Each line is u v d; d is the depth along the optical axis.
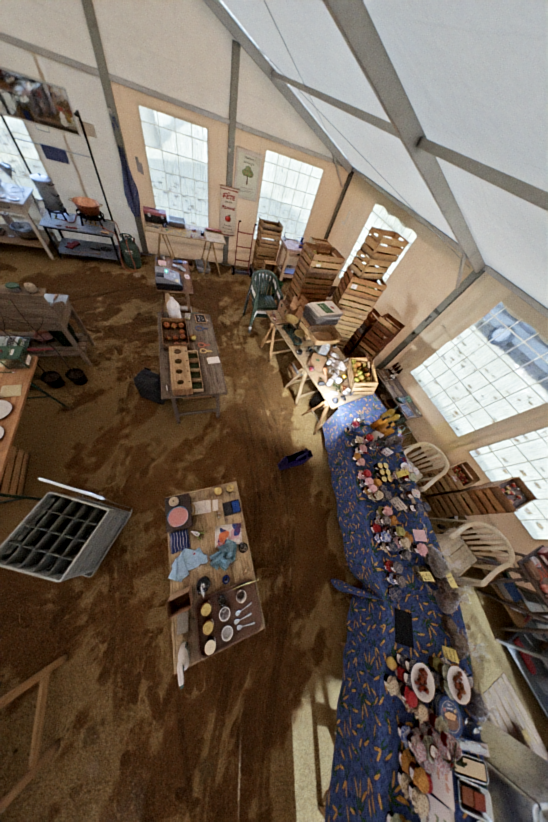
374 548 2.001
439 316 3.315
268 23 2.065
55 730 1.512
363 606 1.971
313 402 3.616
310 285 3.644
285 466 2.808
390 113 1.353
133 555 2.101
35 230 3.538
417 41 0.991
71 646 1.720
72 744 1.501
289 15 1.648
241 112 3.517
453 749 1.267
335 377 2.984
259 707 1.804
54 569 1.508
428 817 1.256
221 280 5.020
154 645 1.834
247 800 1.561
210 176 4.050
